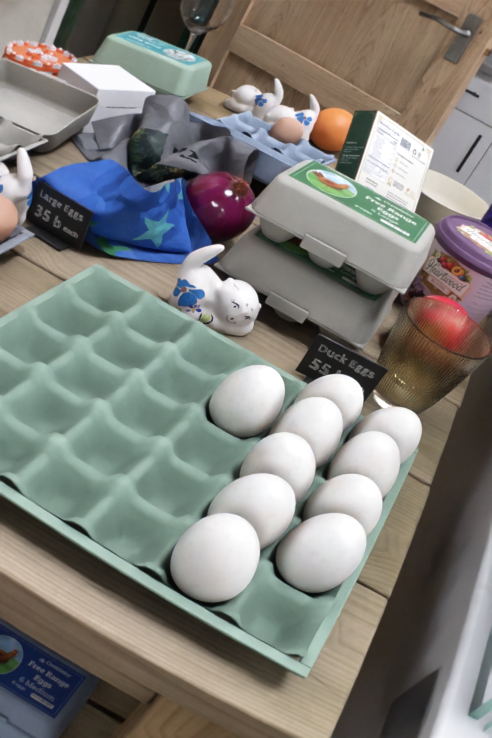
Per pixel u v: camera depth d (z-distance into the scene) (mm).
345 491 482
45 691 795
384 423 563
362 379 661
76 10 1493
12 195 655
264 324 723
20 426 478
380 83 1956
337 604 460
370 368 652
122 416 541
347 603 499
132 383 546
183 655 422
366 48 1945
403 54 1885
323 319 699
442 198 1141
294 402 593
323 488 496
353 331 695
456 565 607
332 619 449
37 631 511
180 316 634
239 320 666
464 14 1727
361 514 480
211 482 501
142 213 694
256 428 545
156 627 430
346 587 474
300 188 652
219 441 546
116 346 595
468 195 1124
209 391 580
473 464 775
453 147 2567
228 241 824
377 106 1970
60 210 681
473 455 799
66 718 789
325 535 447
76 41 3254
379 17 1888
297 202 655
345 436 595
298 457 487
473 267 782
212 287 656
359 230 648
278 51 2103
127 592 442
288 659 415
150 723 502
